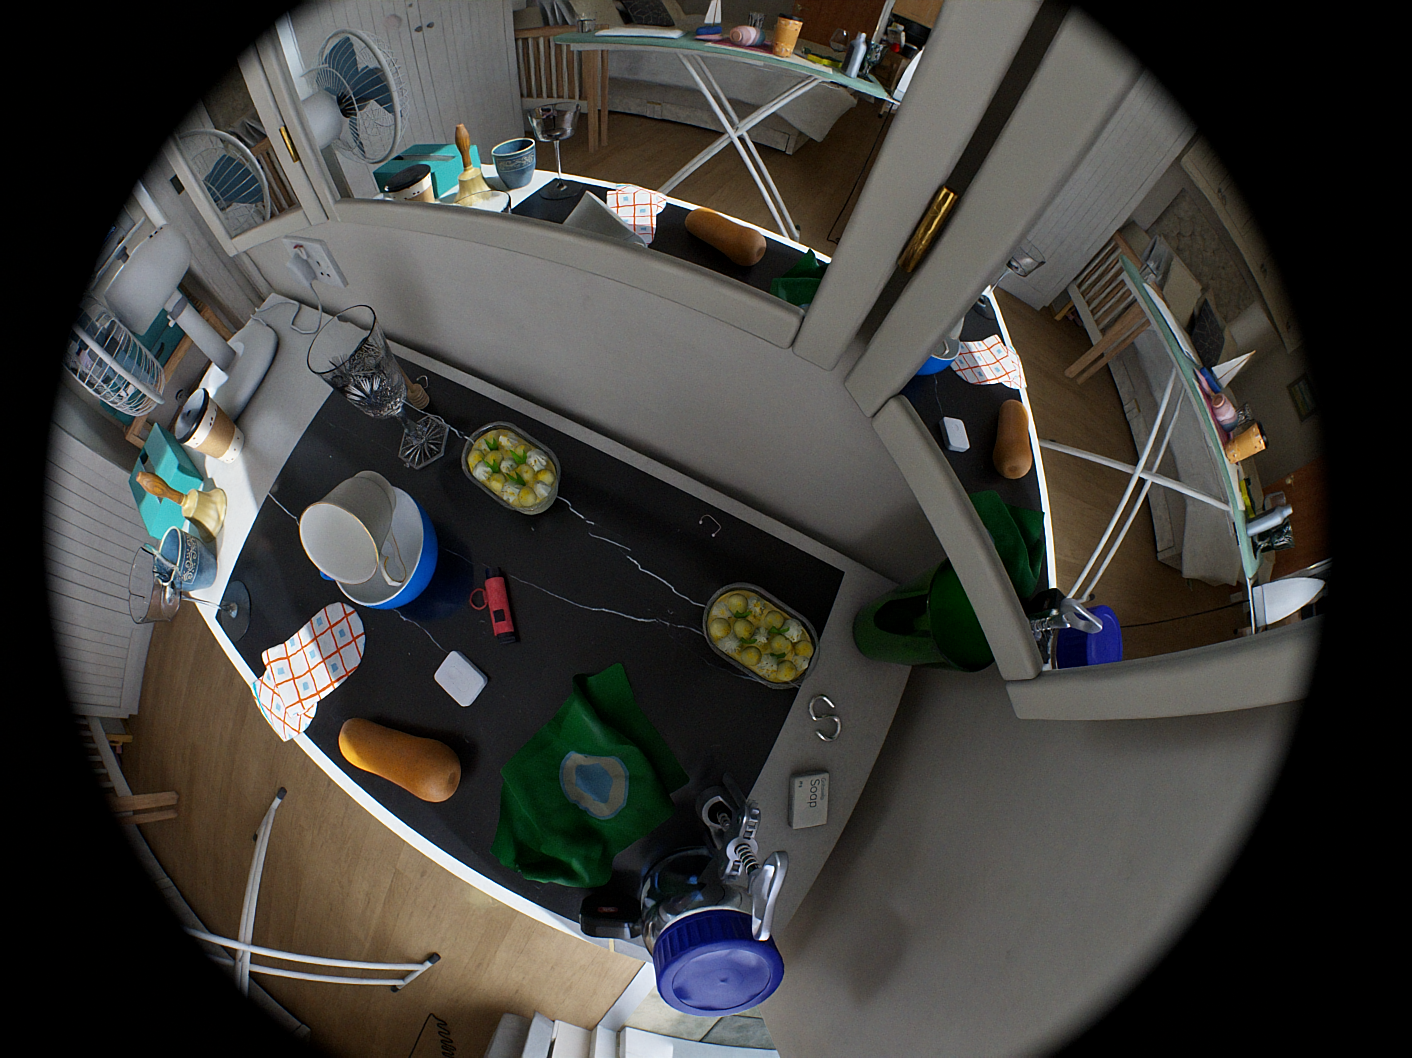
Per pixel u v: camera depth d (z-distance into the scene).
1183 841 0.061
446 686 0.334
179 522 0.322
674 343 0.291
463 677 0.338
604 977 0.752
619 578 0.395
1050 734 0.214
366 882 0.738
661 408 0.377
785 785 0.349
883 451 0.287
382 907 0.716
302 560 0.356
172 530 0.258
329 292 0.432
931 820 0.283
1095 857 0.113
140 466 0.282
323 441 0.401
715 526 0.419
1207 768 0.071
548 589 0.384
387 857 0.791
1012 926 0.132
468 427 0.425
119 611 0.561
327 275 0.368
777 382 0.280
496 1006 0.642
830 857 0.382
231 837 0.622
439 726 0.331
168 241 0.151
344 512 0.307
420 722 0.329
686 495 0.426
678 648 0.381
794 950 0.304
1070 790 0.167
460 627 0.363
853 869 0.332
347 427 0.410
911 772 0.355
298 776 0.810
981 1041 0.069
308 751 0.293
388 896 0.738
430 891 0.779
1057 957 0.083
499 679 0.354
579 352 0.351
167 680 0.744
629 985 0.745
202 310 0.746
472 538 0.390
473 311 0.354
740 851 0.227
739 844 0.238
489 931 0.763
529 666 0.361
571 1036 0.596
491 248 0.263
